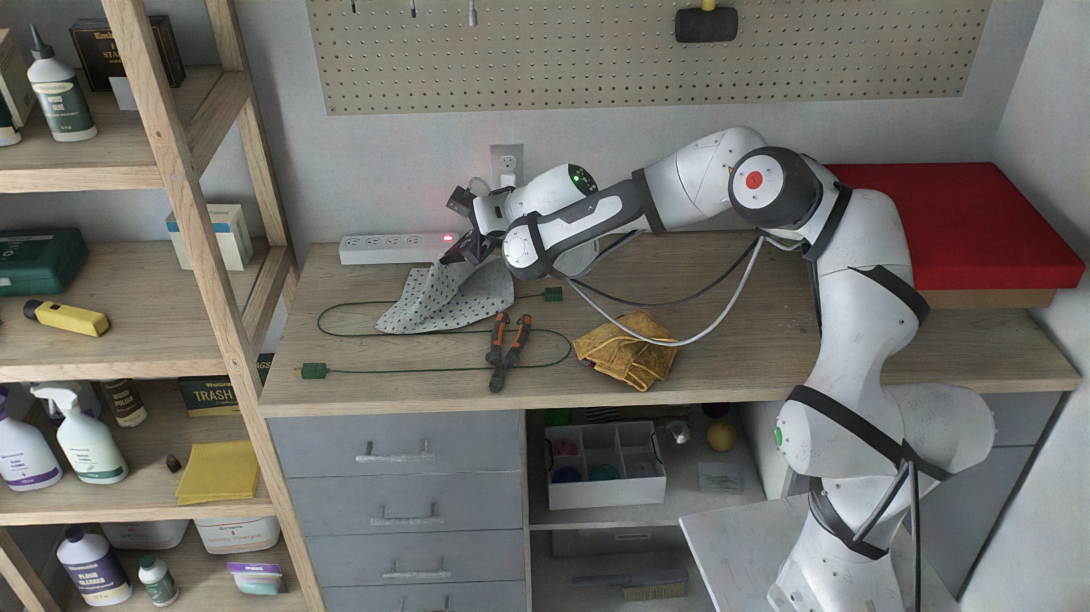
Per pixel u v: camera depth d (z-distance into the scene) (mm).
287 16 1472
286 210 1721
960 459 961
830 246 1013
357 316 1564
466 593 1773
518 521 1624
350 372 1434
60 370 1450
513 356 1433
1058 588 1509
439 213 1736
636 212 1174
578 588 1981
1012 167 1608
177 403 1932
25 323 1534
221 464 1766
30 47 1493
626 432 1810
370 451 1451
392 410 1395
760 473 1767
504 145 1637
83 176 1215
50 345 1482
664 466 1799
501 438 1475
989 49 1548
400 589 1757
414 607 1800
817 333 1500
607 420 1898
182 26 1478
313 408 1387
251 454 1783
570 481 1690
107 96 1409
